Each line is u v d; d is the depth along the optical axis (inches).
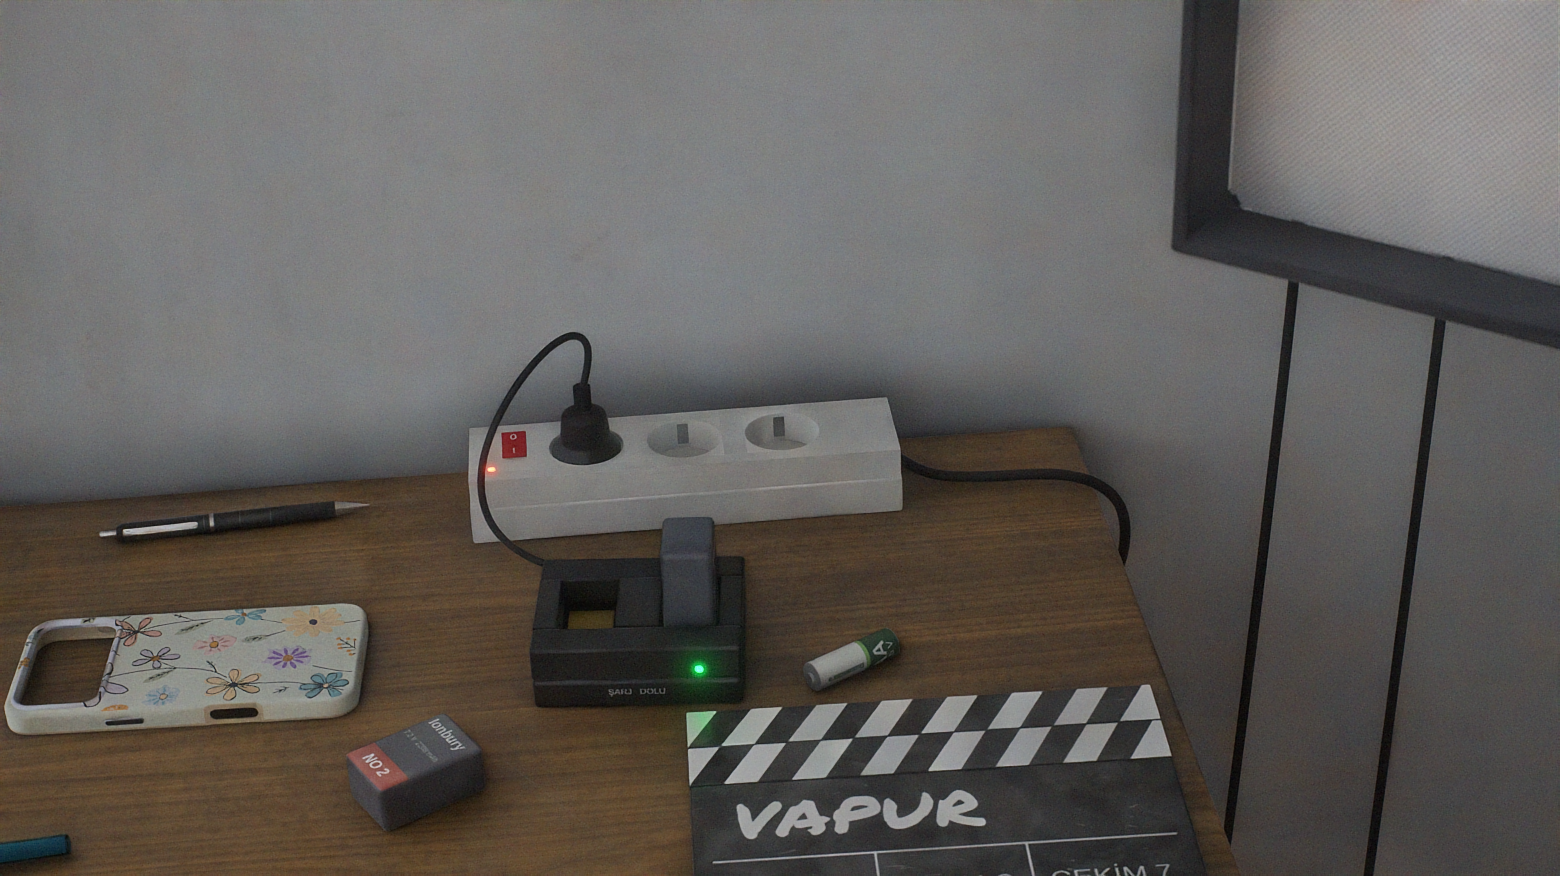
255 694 49.25
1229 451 59.26
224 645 50.65
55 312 54.82
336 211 54.27
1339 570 61.18
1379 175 32.75
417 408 56.75
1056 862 44.57
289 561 54.07
